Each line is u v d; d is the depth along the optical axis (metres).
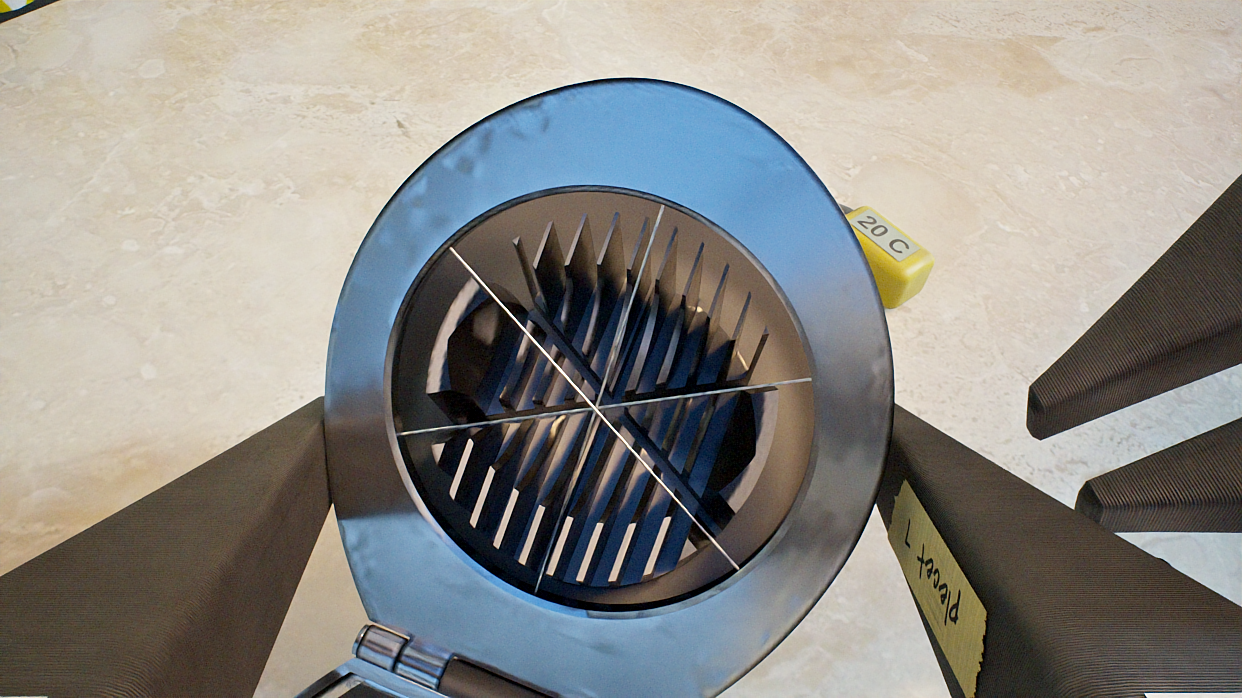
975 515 0.119
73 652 0.091
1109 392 0.128
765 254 0.125
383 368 0.139
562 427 0.150
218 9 0.588
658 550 0.132
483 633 0.145
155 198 0.490
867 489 0.128
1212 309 0.122
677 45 0.624
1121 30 0.703
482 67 0.586
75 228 0.472
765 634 0.136
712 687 0.139
